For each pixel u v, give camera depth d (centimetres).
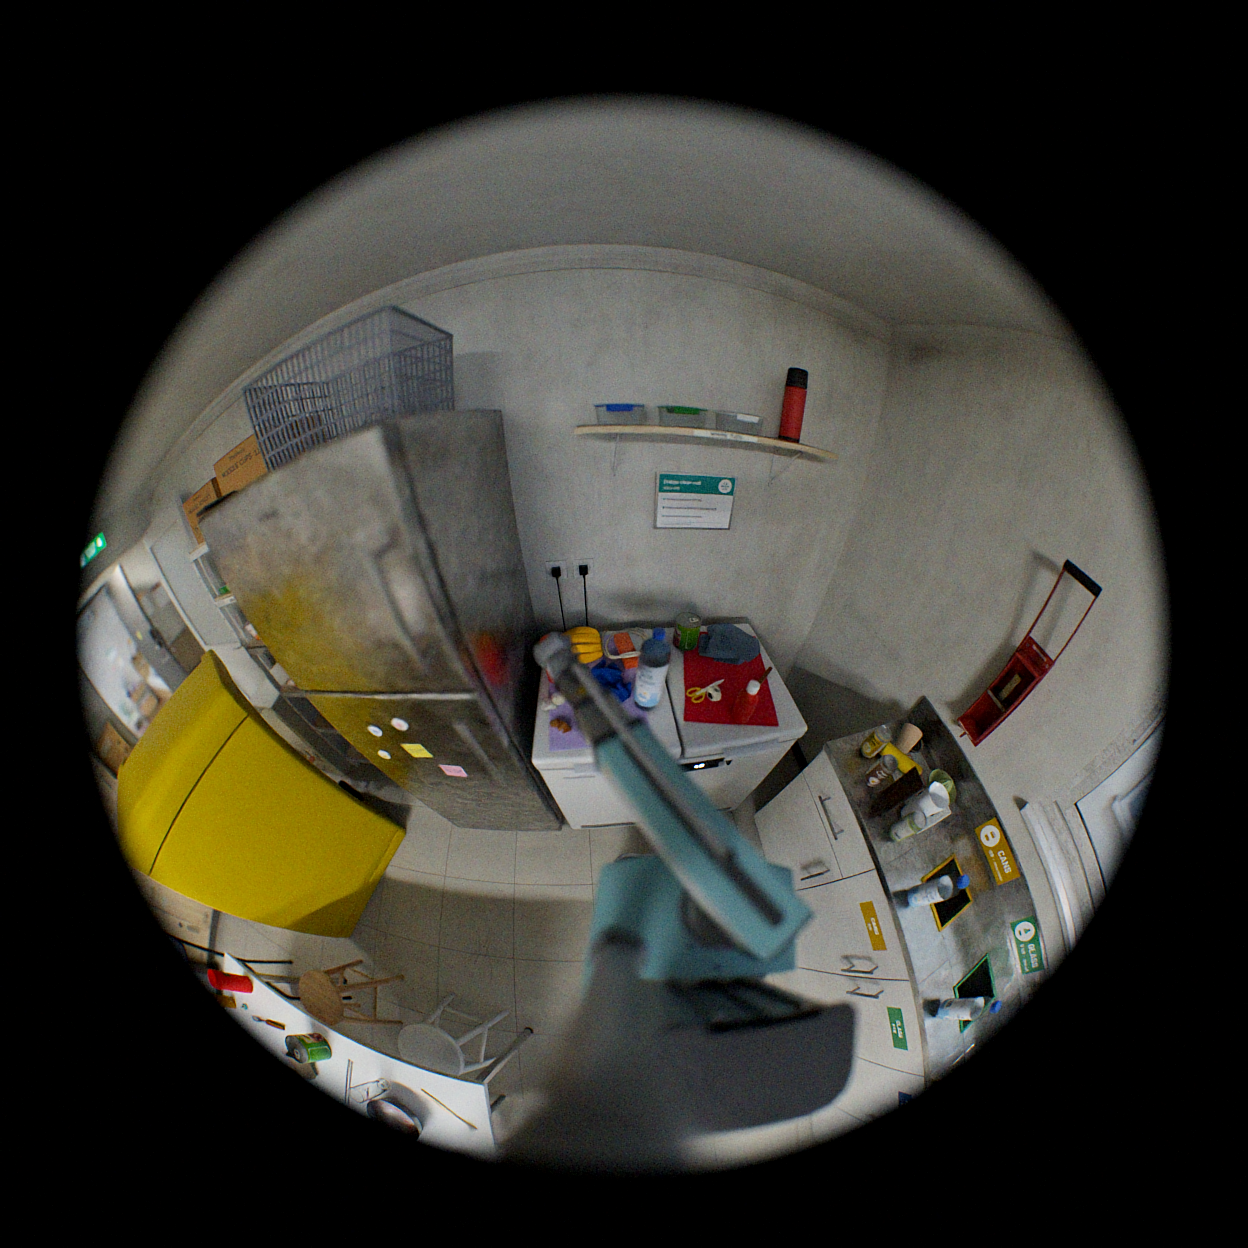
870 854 57.4
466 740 61.9
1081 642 22.1
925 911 37.4
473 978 76.2
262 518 27.8
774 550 124.8
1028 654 39.9
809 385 77.5
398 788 149.8
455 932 93.1
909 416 67.6
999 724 48.5
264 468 44.9
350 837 91.4
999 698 46.8
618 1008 8.5
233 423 44.0
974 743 57.2
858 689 121.0
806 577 135.8
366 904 90.0
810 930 73.5
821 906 72.3
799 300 55.0
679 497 106.5
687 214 28.7
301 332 36.4
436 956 80.7
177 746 25.4
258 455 41.6
